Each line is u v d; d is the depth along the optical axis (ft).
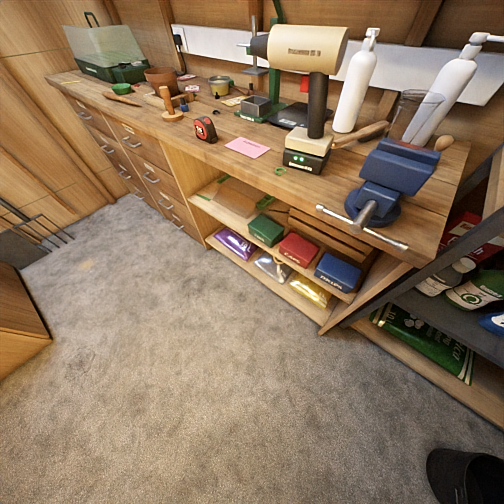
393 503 2.399
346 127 2.032
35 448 2.729
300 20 2.249
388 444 2.707
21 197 4.349
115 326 3.706
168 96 2.192
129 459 2.653
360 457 2.636
